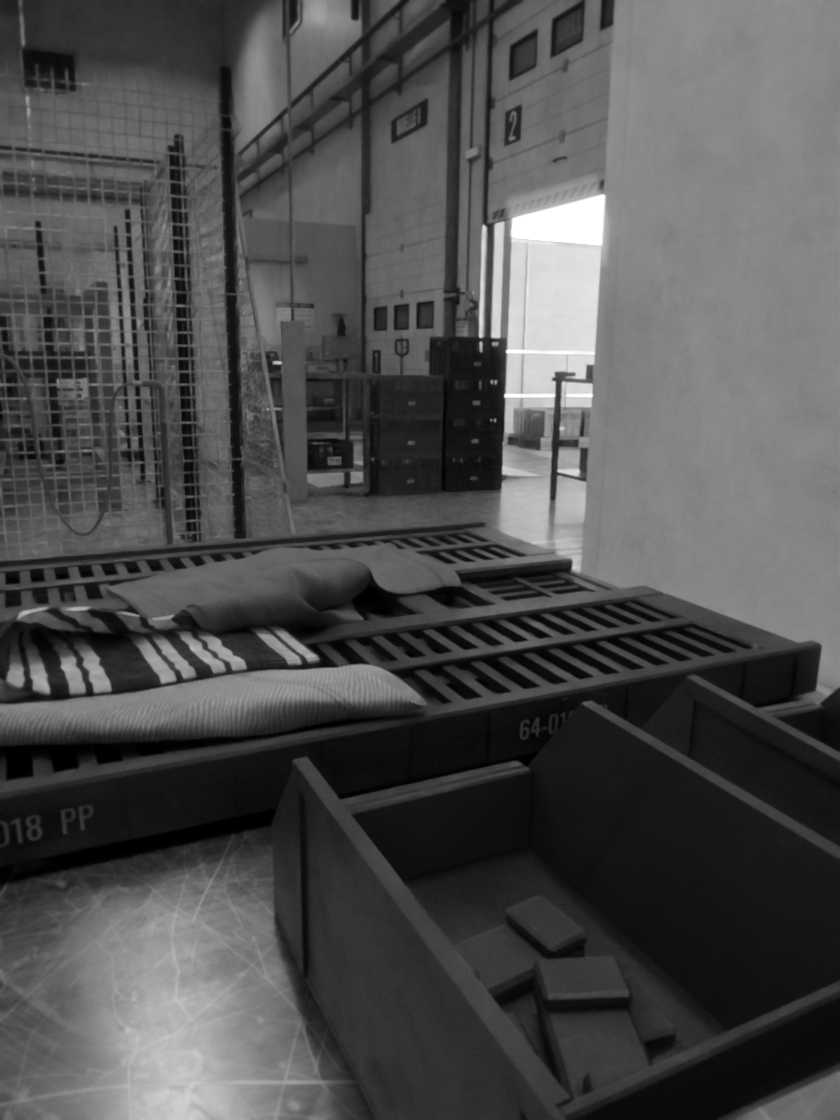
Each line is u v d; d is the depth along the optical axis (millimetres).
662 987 259
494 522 5459
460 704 393
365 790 382
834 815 259
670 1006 251
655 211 2649
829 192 2070
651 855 267
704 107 2422
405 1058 193
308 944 258
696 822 247
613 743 279
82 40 19191
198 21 20064
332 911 232
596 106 7490
